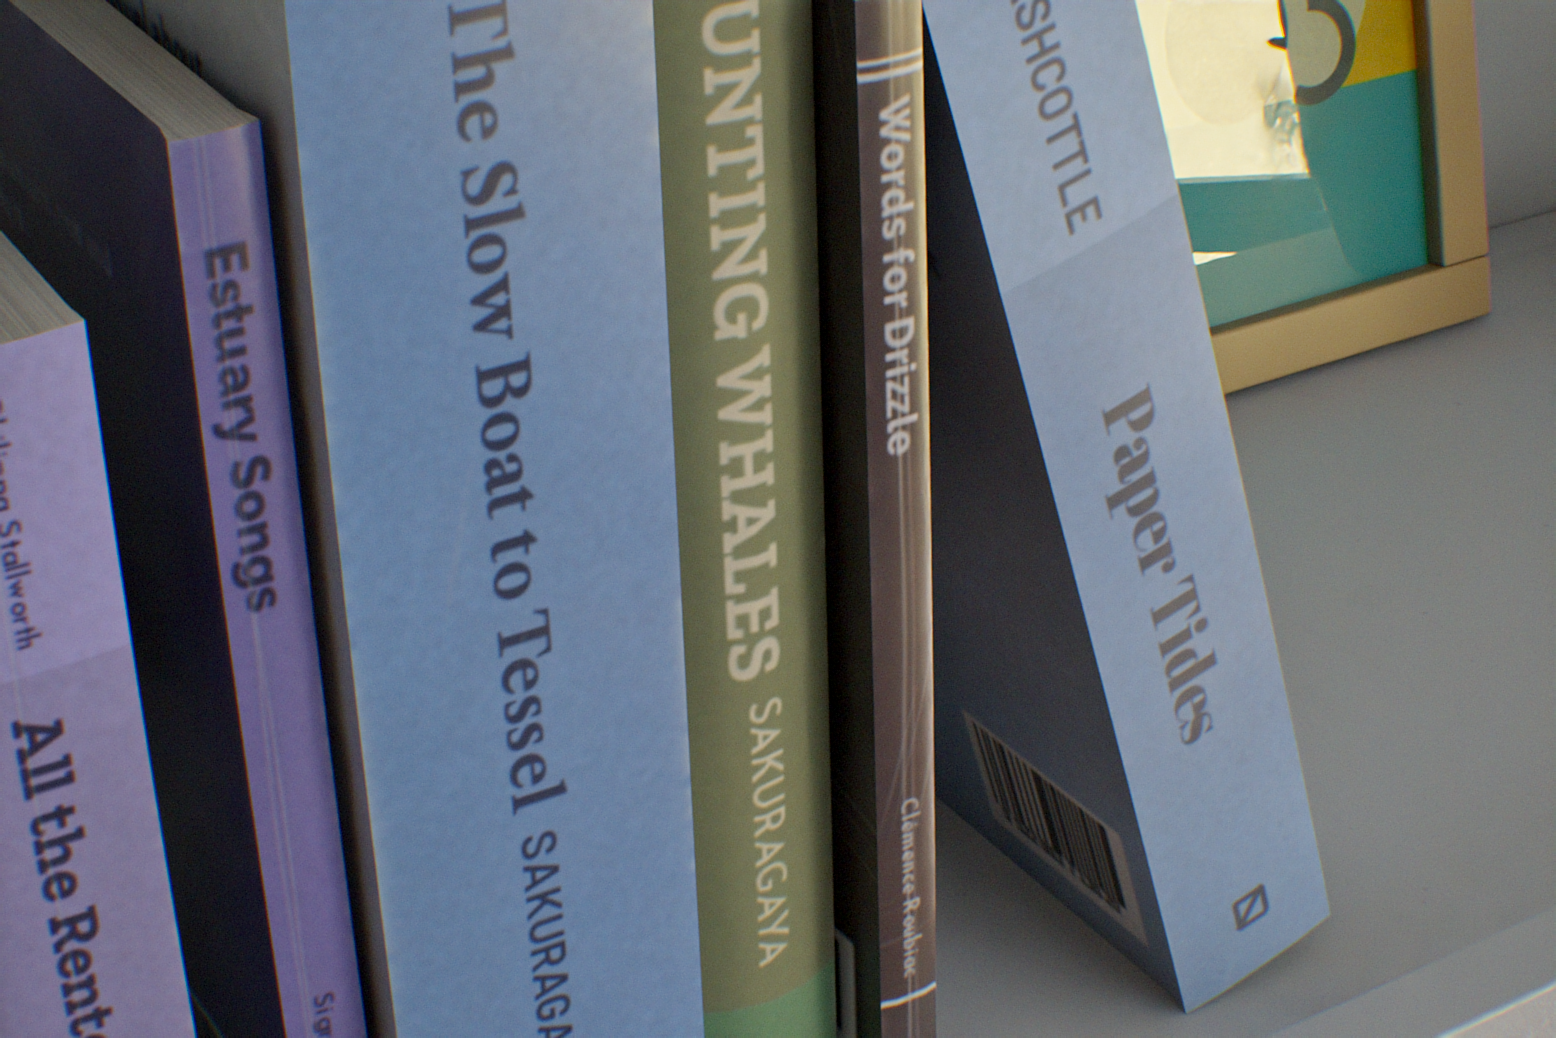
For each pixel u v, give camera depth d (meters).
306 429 0.398
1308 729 0.611
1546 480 0.702
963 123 0.426
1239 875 0.521
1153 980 0.539
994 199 0.434
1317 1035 0.523
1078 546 0.470
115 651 0.392
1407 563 0.669
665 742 0.439
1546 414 0.732
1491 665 0.630
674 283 0.422
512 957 0.440
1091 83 0.434
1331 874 0.566
